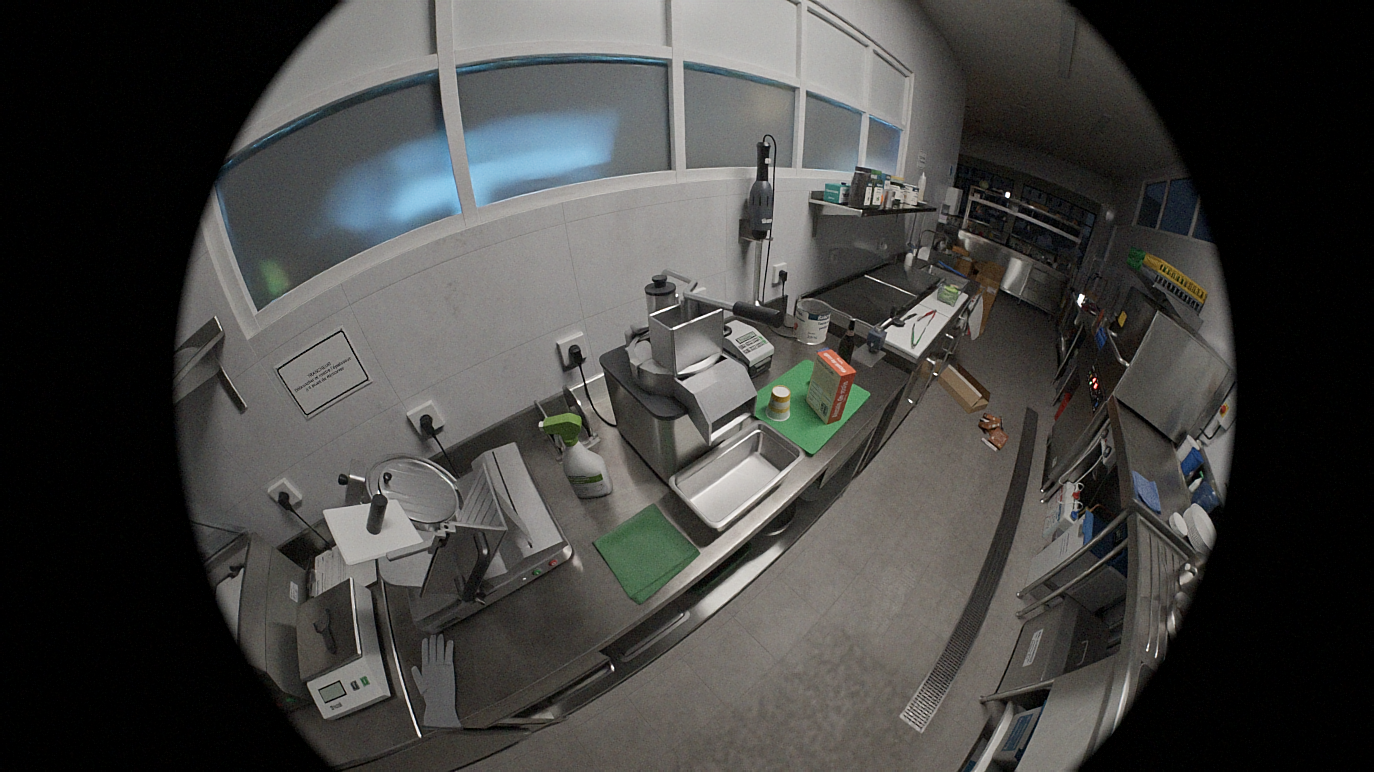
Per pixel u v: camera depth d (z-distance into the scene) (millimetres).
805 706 991
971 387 2313
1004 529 1502
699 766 811
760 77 926
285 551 465
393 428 702
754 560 1372
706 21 695
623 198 871
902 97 1523
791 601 1381
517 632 553
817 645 1202
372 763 236
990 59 1398
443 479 703
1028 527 1468
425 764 384
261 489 405
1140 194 1647
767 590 1433
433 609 508
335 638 348
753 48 842
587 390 1079
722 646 1230
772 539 1449
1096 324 1836
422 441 783
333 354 510
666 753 853
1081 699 318
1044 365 2894
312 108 234
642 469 923
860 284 1858
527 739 824
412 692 382
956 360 2928
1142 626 288
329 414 545
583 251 880
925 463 1970
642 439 866
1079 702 316
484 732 511
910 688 967
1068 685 411
